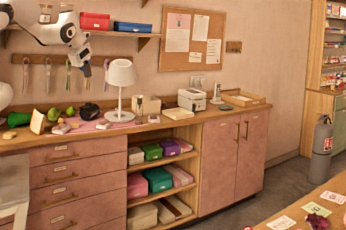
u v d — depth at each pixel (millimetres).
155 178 1798
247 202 2355
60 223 1298
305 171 3032
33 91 1547
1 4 876
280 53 3216
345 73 3913
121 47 1970
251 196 2433
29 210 1208
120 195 1533
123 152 1565
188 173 2055
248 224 2038
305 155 3433
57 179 1265
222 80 2632
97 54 1846
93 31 1631
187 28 2354
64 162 1328
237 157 2220
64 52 1689
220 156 2095
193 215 1942
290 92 3355
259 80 2980
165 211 1893
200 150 1988
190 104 2052
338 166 3173
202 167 1973
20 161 1089
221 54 2604
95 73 1832
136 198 1677
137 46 2058
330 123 2969
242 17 2807
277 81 3184
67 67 1649
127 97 1992
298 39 3452
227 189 2140
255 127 2364
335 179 1148
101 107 1837
